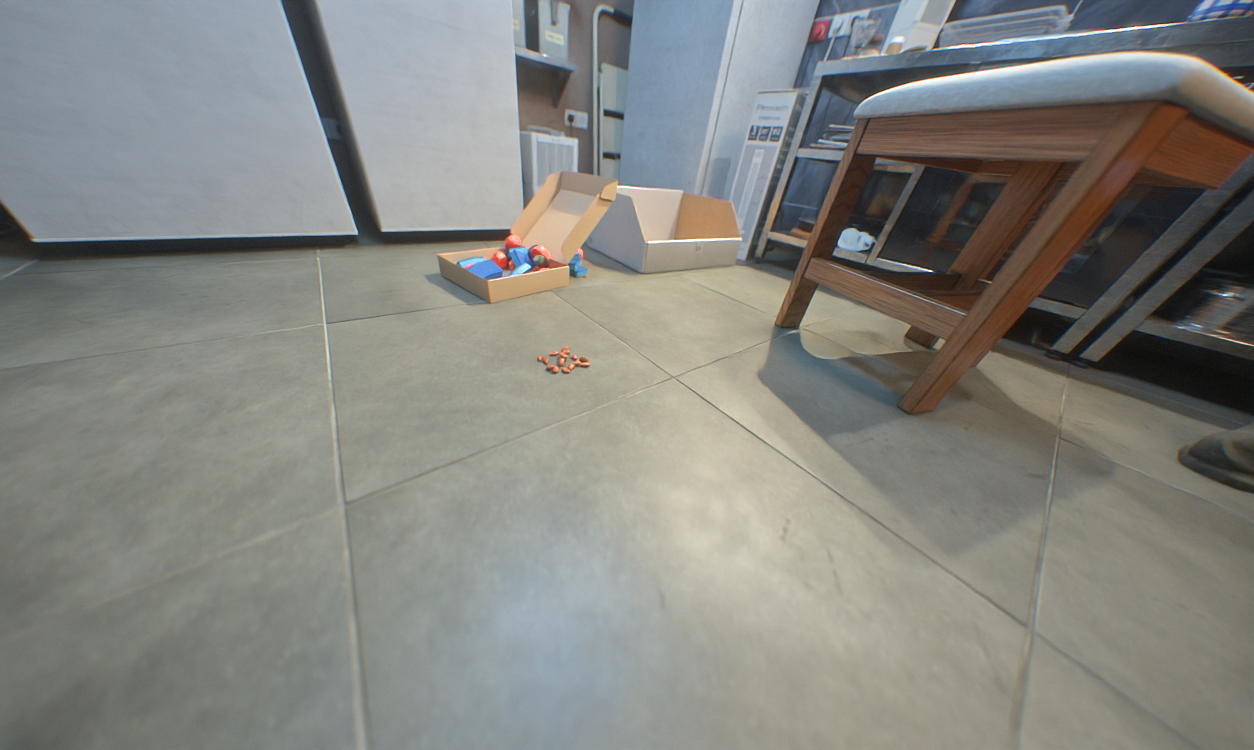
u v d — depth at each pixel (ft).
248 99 3.210
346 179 5.506
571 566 1.290
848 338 3.505
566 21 5.666
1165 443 2.458
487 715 0.932
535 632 1.103
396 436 1.742
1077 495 1.906
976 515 1.707
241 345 2.269
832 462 1.921
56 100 2.668
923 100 2.151
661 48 5.906
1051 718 1.056
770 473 1.801
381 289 3.296
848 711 1.020
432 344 2.538
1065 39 3.027
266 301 2.835
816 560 1.415
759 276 5.246
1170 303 3.214
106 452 1.489
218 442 1.596
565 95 6.809
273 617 1.063
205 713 0.881
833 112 6.044
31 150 2.709
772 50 5.626
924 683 1.098
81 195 2.941
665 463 1.782
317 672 0.968
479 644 1.061
